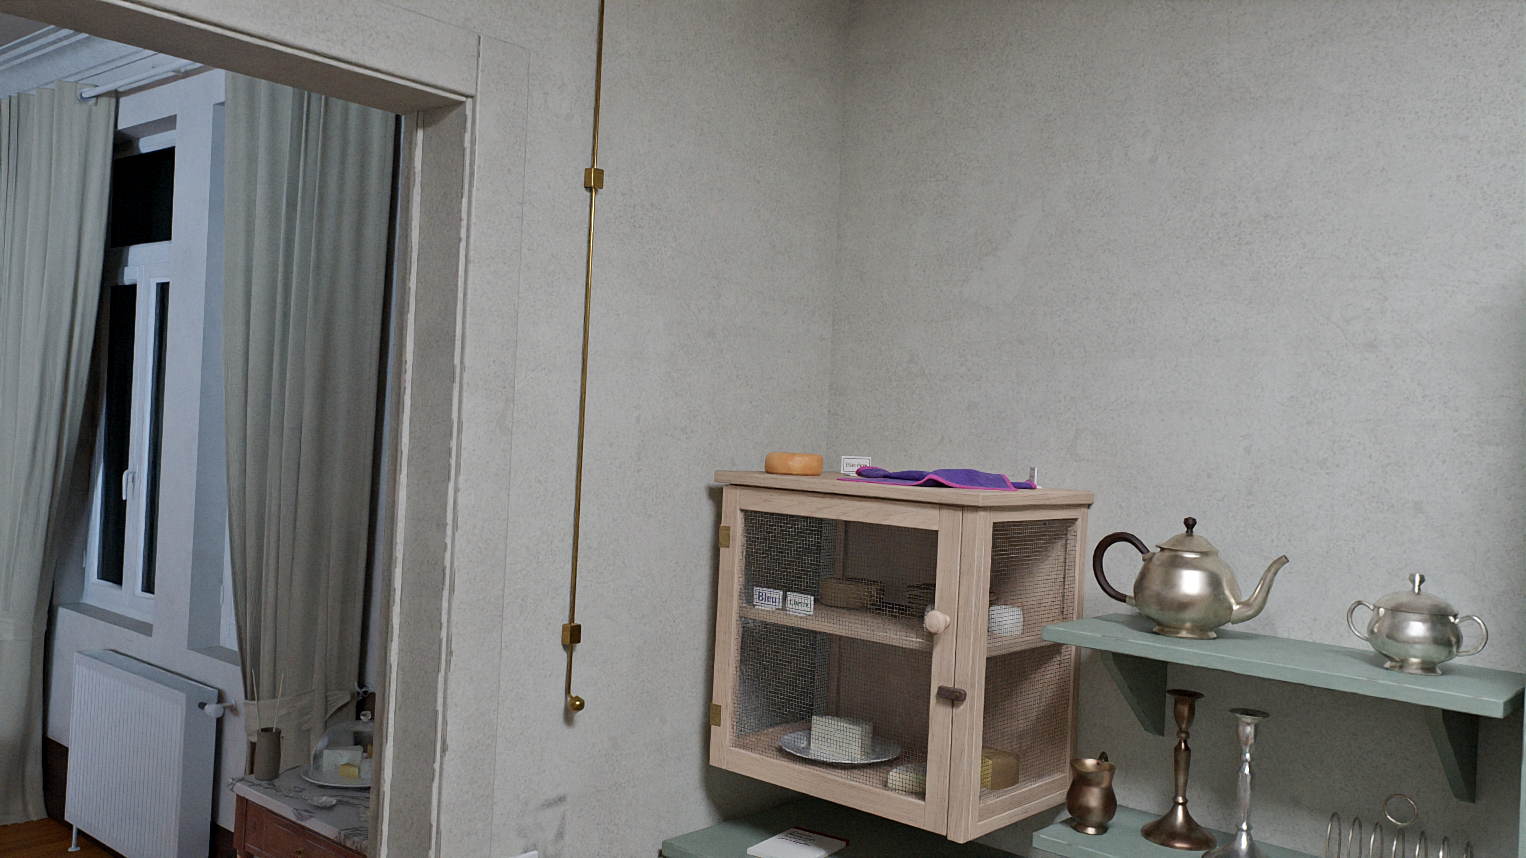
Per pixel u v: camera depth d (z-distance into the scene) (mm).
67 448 5368
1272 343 1850
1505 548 1649
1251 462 1865
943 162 2238
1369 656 1694
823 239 2362
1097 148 2043
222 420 4795
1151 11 1990
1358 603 1642
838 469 2373
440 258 1780
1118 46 2025
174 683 4567
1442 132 1712
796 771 1981
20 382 5323
